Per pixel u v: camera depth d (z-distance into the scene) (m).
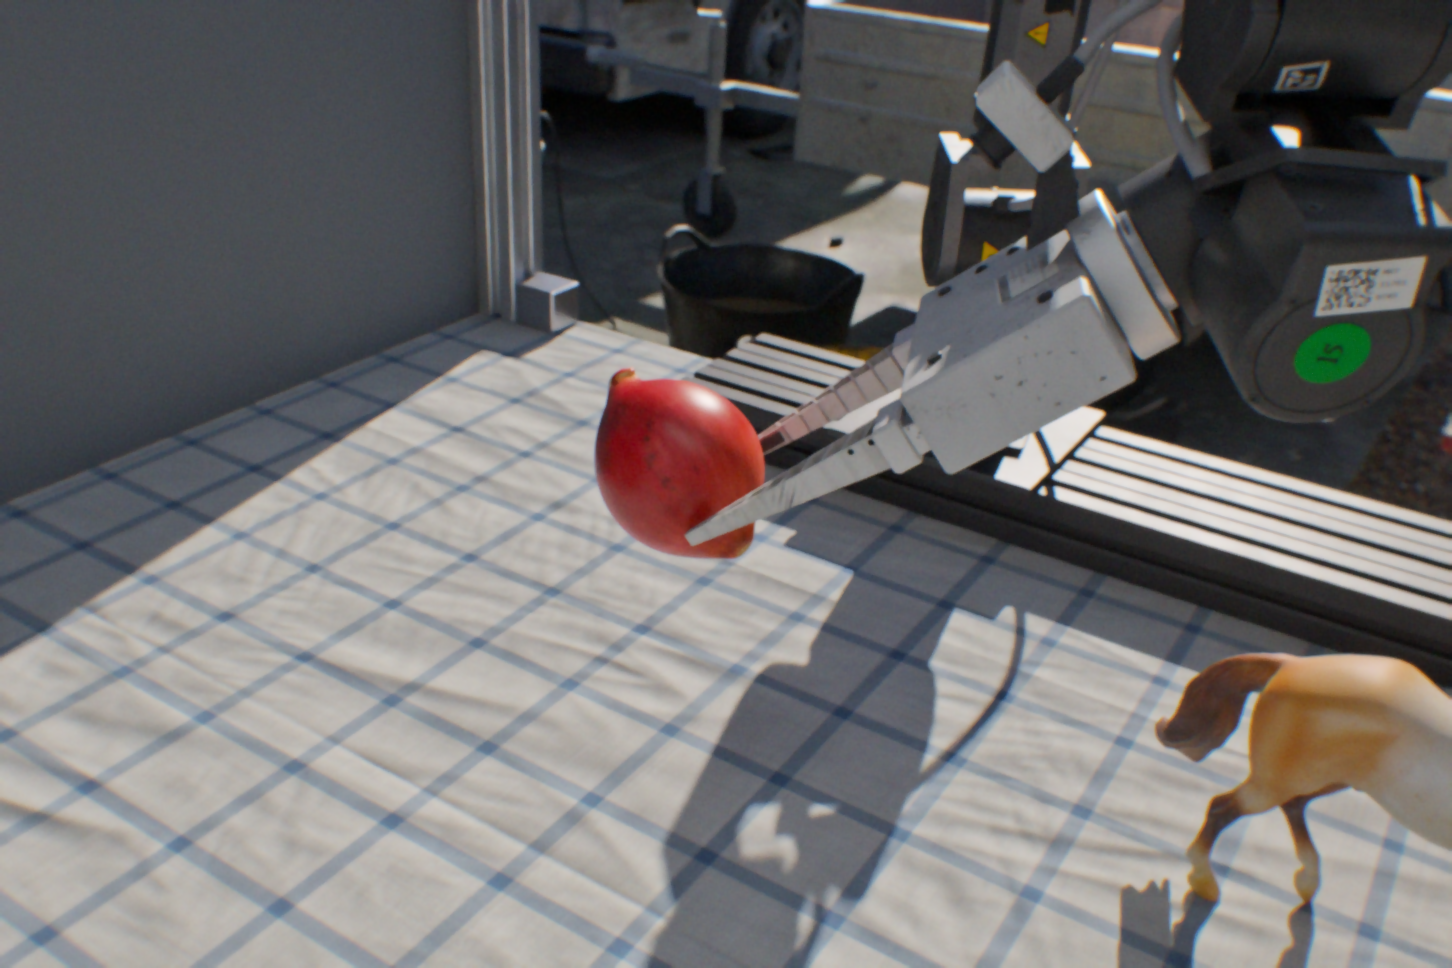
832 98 3.364
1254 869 0.586
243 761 0.617
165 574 0.754
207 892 0.545
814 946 0.535
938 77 3.176
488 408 0.971
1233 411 3.268
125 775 0.605
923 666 0.710
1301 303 0.409
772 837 0.589
